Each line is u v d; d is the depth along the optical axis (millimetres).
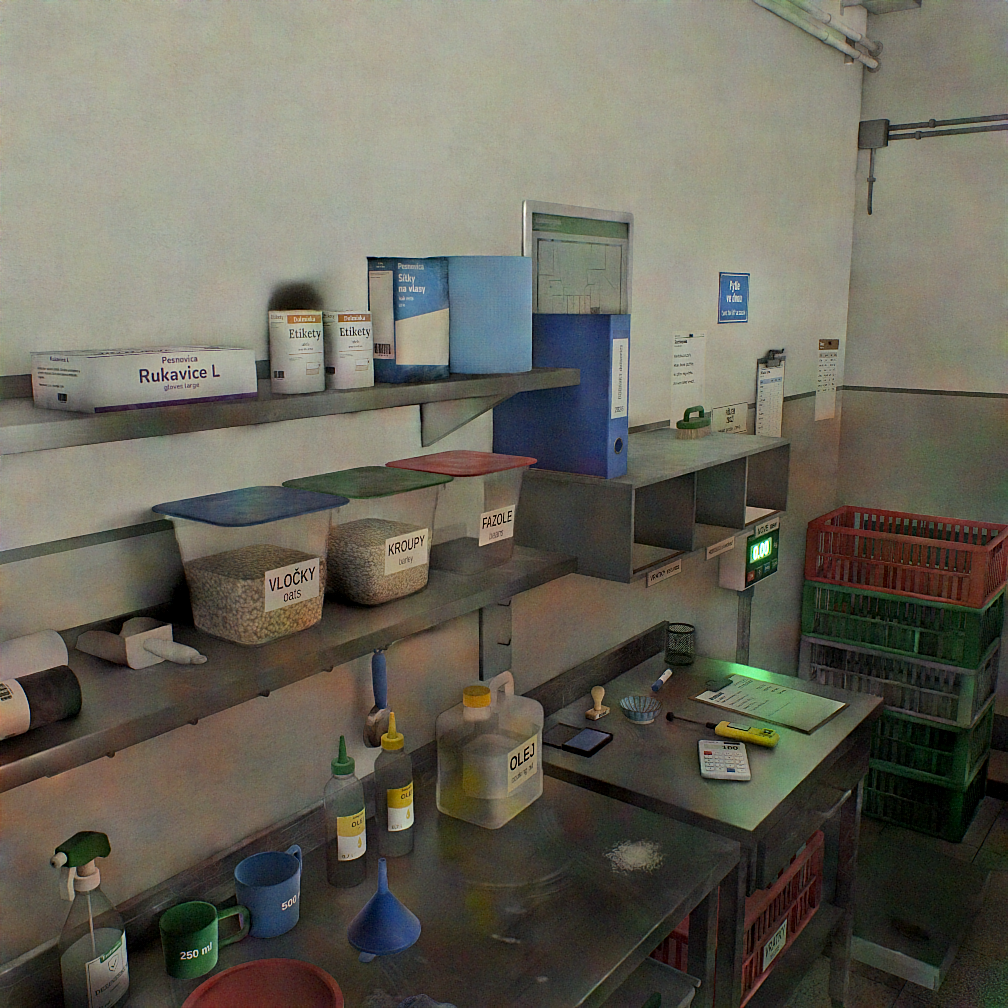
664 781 2064
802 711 2403
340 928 1583
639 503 2217
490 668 2216
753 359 3189
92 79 1357
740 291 3050
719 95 2797
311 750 1834
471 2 1941
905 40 3559
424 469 1749
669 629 2766
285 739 1780
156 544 1522
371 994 1432
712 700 2469
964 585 3532
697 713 2403
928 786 3832
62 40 1319
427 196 1906
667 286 2689
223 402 1256
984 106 3440
